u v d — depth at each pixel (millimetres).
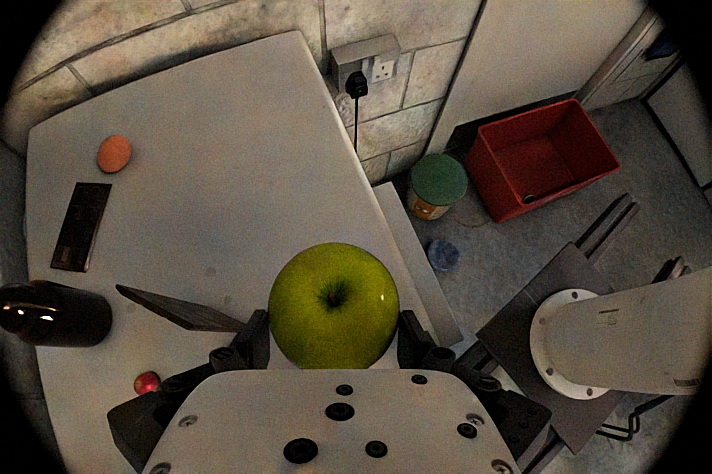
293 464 71
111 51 484
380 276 172
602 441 1102
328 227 436
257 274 415
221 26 533
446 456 76
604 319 270
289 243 428
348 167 464
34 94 472
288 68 517
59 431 344
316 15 586
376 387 105
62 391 360
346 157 469
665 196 1431
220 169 458
